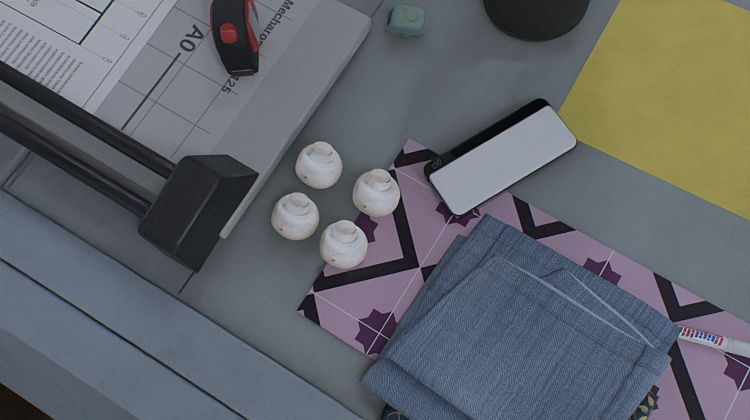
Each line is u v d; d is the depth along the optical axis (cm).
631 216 76.2
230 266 76.9
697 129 78.5
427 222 76.8
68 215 79.4
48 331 73.7
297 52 81.0
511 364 69.5
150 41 82.3
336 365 73.5
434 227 76.6
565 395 68.3
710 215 75.8
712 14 82.1
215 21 75.0
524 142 77.2
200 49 81.7
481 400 67.6
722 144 77.9
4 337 75.2
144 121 79.6
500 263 73.7
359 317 74.4
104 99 80.5
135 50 82.0
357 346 73.6
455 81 81.5
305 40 81.4
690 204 76.3
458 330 71.1
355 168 79.2
